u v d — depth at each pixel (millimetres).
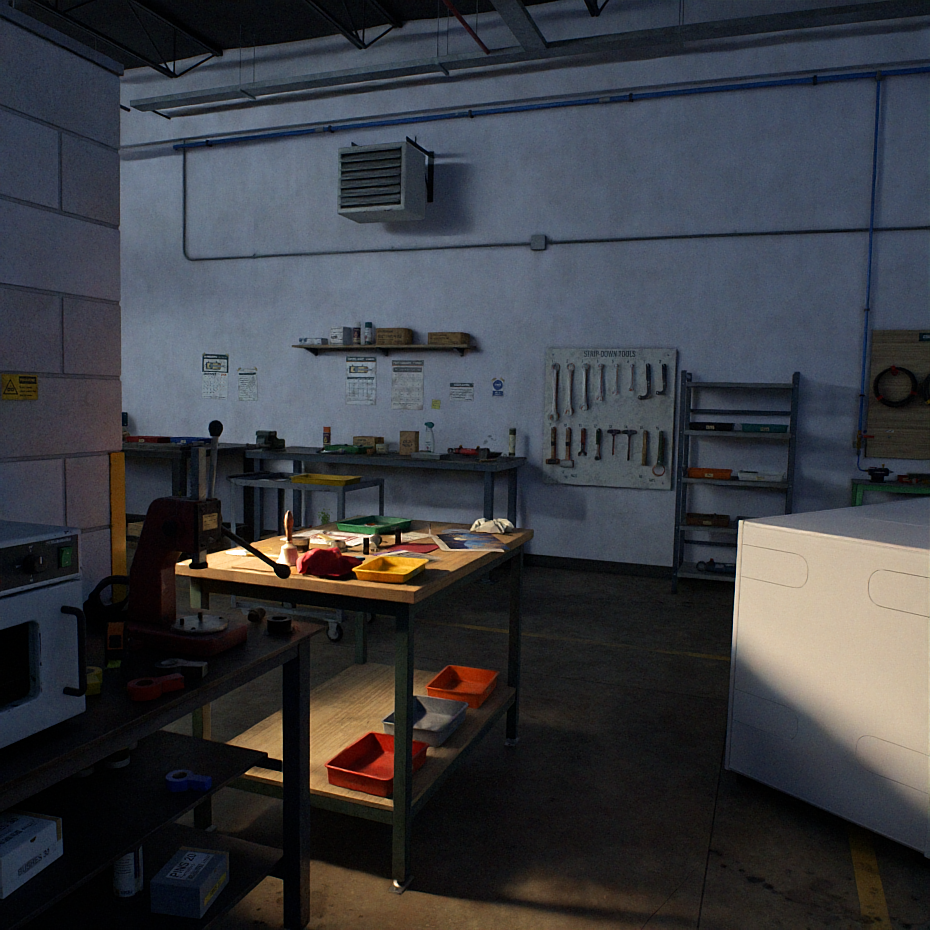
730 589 5996
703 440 6144
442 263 6776
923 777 2349
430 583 2221
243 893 1871
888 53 5449
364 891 2223
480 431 6767
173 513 1785
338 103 6922
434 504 6962
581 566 6545
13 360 1863
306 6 6353
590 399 6390
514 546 2950
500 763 3040
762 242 5894
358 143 6965
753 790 2859
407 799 2221
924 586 2334
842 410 5789
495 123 6529
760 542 2774
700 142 5992
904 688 2389
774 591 2735
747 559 2818
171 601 1851
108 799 1737
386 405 7053
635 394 6264
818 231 5734
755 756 2813
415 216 6424
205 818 2472
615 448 6349
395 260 6924
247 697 3640
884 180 5584
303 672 1962
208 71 7358
